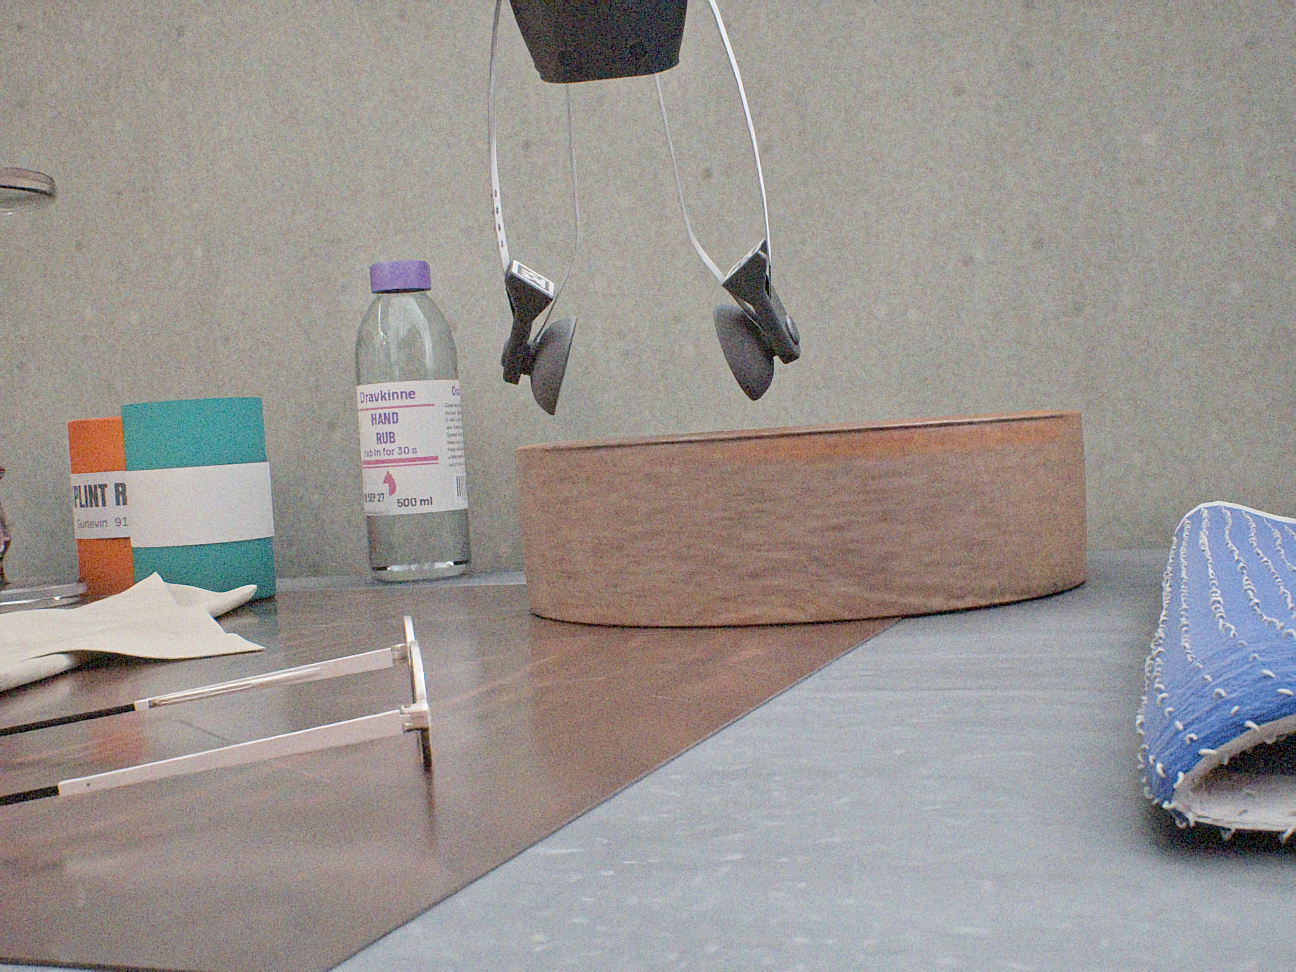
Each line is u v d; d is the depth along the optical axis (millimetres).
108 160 1107
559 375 616
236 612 801
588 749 388
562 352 616
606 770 362
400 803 342
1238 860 263
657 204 964
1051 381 887
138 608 790
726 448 604
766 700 443
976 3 890
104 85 1104
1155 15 857
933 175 904
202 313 1086
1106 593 647
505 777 362
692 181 956
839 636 563
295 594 884
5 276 1145
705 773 357
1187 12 851
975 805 311
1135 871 260
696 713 428
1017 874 263
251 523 849
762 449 601
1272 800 272
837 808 316
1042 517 638
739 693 455
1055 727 382
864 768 351
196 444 833
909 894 256
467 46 1004
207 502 834
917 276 911
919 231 909
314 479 1062
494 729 424
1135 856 269
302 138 1050
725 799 330
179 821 339
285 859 301
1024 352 892
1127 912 240
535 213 994
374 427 916
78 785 339
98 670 605
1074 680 446
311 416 1060
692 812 321
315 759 398
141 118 1095
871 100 914
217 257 1079
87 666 619
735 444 603
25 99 1129
